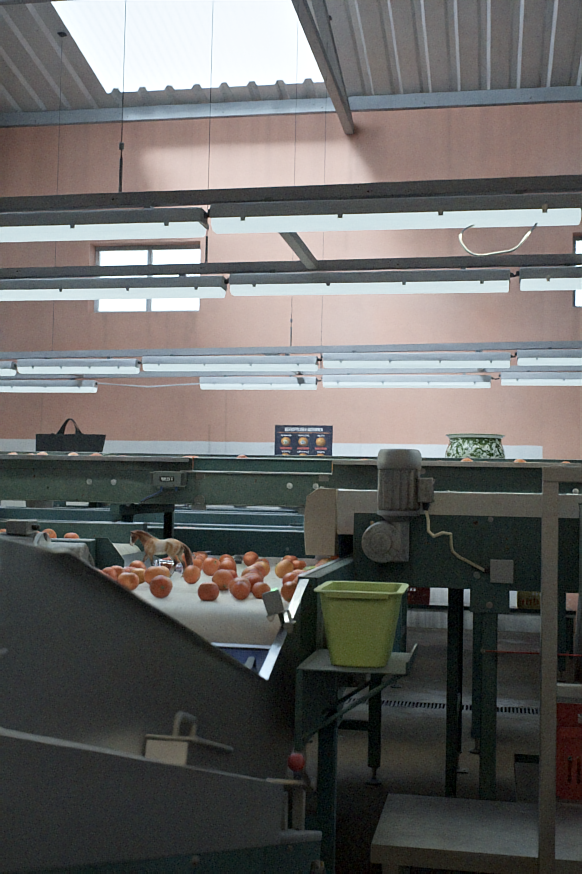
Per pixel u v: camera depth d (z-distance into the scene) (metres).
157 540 3.485
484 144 9.362
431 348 6.738
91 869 1.079
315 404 9.521
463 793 4.155
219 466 4.063
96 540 3.524
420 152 9.462
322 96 9.365
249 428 9.620
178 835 1.379
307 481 3.998
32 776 0.935
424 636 8.668
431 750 4.838
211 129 9.827
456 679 3.829
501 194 3.517
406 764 4.580
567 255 4.554
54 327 10.012
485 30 8.391
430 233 9.409
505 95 9.070
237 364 6.937
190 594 2.937
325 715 2.781
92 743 1.252
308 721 2.400
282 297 9.625
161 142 9.910
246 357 6.931
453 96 9.151
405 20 8.263
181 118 9.614
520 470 3.858
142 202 3.699
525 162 9.289
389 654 2.419
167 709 1.543
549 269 4.541
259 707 2.162
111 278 4.903
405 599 6.802
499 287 4.583
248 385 8.200
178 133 9.884
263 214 3.587
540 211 3.425
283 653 2.407
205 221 3.692
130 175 9.949
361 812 3.882
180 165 9.865
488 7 8.090
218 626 2.669
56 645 1.145
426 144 9.455
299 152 9.664
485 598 3.253
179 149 9.874
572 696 2.678
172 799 1.351
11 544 1.034
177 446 9.735
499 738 5.104
